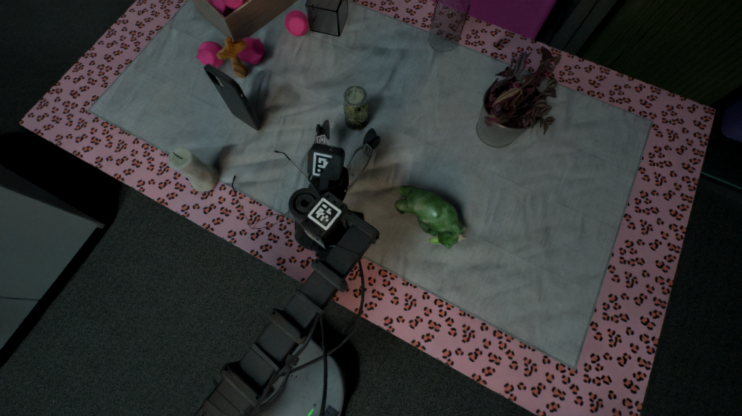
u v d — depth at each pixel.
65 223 1.251
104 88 0.848
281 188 0.757
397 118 0.809
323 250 0.487
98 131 0.809
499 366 0.640
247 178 0.765
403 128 0.801
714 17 1.010
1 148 1.594
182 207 0.747
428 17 0.907
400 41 0.881
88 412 1.246
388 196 0.748
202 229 1.459
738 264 1.385
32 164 1.566
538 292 0.680
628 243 0.710
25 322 1.347
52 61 1.750
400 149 0.783
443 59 0.862
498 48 0.872
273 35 0.893
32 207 1.121
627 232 0.717
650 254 0.702
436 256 0.705
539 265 0.697
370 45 0.878
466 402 1.241
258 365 0.384
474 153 0.778
